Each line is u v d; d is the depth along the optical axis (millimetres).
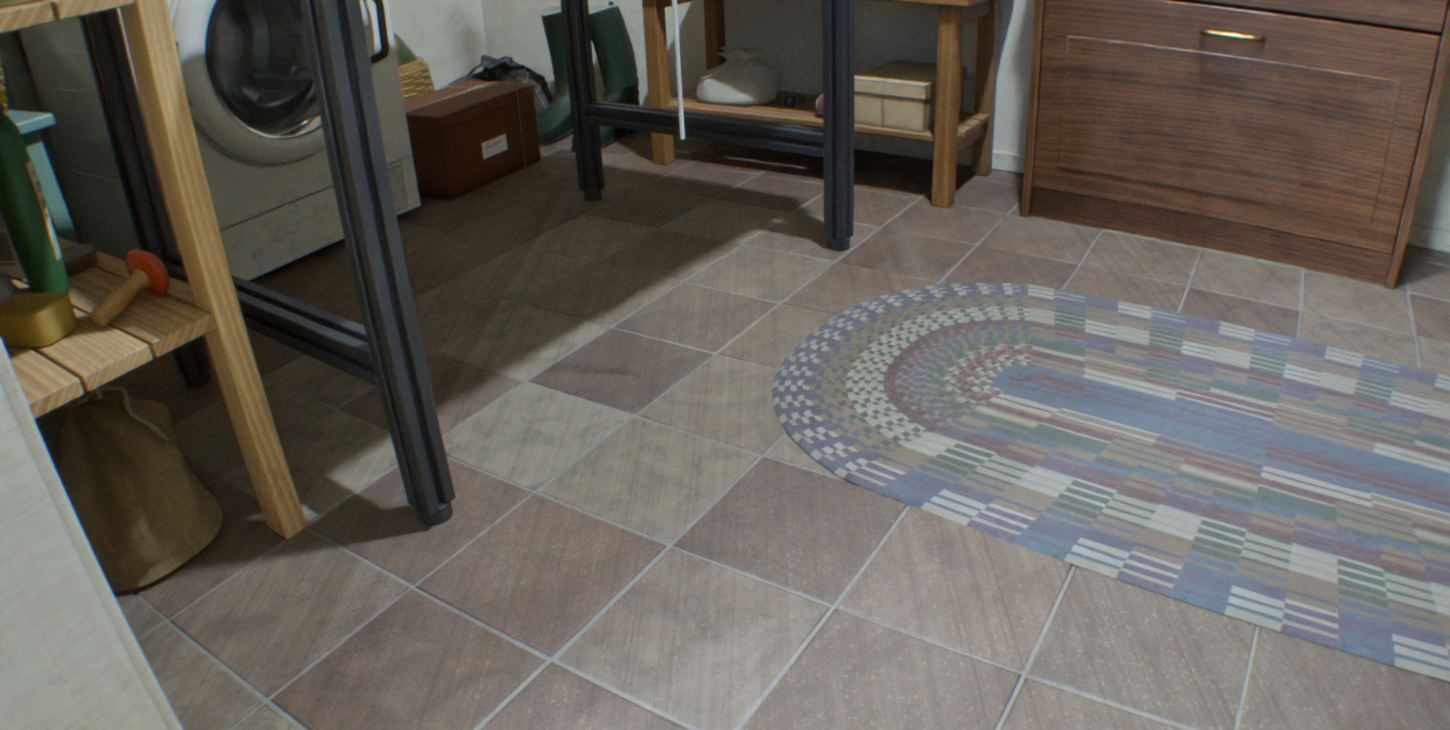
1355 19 1424
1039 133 1834
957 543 1030
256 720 824
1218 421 1209
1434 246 1739
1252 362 1345
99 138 1627
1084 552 995
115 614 623
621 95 2558
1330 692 794
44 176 1493
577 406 1325
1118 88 1706
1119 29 1660
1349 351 1361
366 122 878
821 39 2331
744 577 999
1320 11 1451
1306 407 1226
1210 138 1650
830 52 1622
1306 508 1030
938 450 1185
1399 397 1233
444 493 1087
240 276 1741
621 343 1490
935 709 826
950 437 1210
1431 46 1372
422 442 1040
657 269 1751
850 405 1289
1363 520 1003
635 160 2394
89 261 1074
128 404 1060
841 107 1656
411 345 995
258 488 1055
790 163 2313
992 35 2024
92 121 1617
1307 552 963
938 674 863
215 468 1211
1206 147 1661
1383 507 1020
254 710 837
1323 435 1162
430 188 2197
